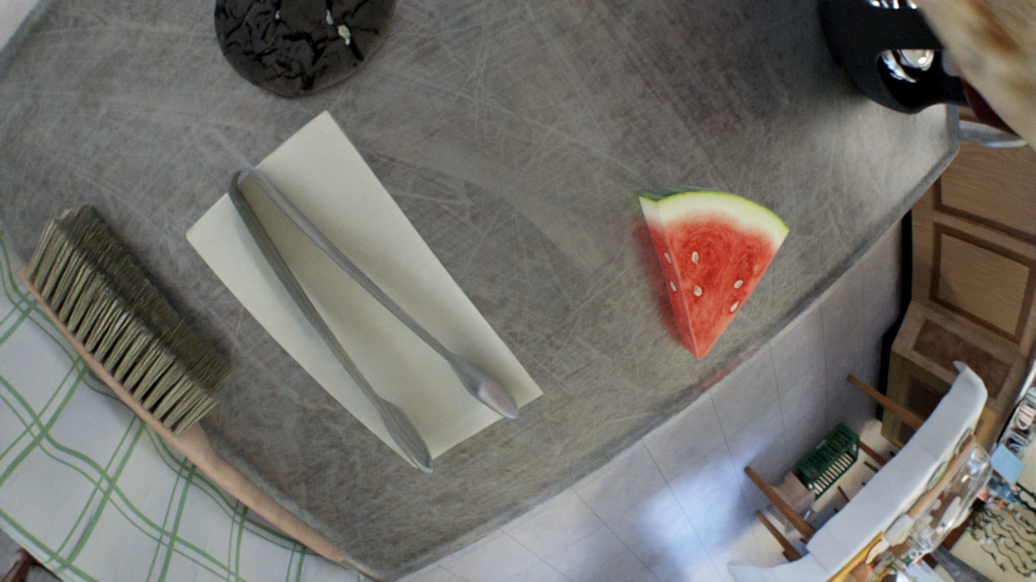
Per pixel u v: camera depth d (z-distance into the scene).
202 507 0.218
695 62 0.223
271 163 0.178
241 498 0.212
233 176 0.165
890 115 0.286
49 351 0.151
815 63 0.245
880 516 1.224
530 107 0.209
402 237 0.210
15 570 0.461
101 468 0.152
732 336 0.311
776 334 0.314
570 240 0.243
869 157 0.294
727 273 0.260
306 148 0.181
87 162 0.143
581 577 1.882
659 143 0.236
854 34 0.205
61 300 0.136
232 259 0.187
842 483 2.575
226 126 0.167
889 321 1.927
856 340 1.855
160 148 0.158
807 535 1.471
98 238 0.155
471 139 0.207
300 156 0.181
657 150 0.237
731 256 0.256
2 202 0.122
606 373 0.287
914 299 1.742
